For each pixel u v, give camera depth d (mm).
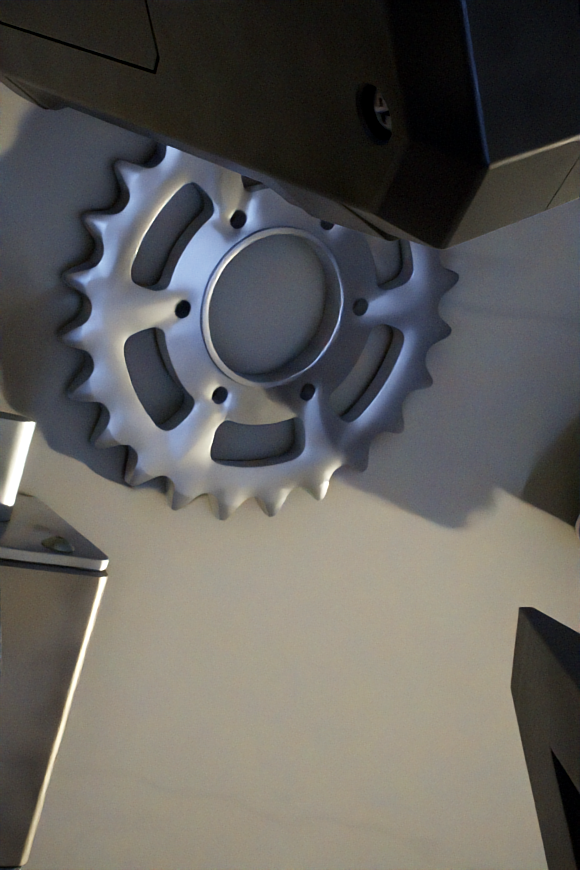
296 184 184
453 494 338
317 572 328
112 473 302
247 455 313
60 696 275
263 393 306
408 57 158
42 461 295
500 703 358
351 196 174
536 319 335
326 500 324
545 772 193
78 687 311
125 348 296
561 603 358
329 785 343
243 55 183
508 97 160
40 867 318
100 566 272
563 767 186
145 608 313
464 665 351
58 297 288
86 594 272
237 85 187
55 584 269
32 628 269
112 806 321
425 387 323
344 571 331
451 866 365
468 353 330
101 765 318
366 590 334
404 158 164
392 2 156
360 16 161
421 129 161
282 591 325
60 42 225
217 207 292
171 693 320
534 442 343
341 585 331
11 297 284
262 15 176
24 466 294
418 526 336
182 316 296
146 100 208
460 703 353
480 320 329
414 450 330
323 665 335
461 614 347
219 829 334
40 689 272
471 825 364
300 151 180
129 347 297
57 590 269
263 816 338
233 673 325
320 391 312
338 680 337
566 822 185
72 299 289
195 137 200
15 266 283
